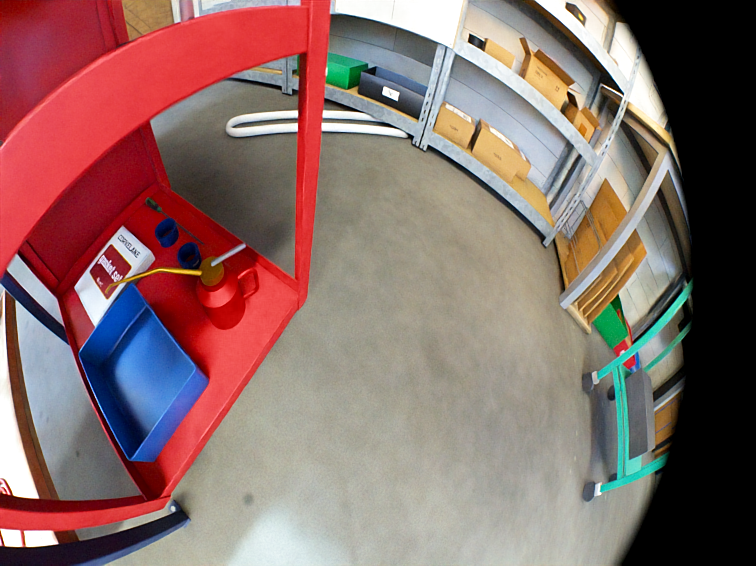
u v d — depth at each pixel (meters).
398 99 0.983
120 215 0.531
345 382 0.509
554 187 0.787
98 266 0.448
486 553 0.272
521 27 0.441
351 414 0.475
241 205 0.773
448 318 0.588
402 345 0.551
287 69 1.198
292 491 0.397
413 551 0.318
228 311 0.375
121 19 0.266
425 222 0.769
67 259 0.430
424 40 0.885
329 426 0.463
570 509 0.222
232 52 0.098
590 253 0.487
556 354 0.510
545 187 0.841
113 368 0.361
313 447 0.442
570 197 0.715
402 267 0.667
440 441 0.434
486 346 0.544
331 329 0.570
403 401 0.485
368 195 0.819
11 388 0.148
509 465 0.374
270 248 0.685
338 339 0.558
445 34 0.586
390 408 0.479
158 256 0.494
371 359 0.534
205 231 0.531
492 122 0.913
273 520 0.366
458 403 0.474
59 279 0.422
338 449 0.439
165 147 1.009
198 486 0.388
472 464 0.397
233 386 0.369
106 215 0.504
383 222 0.754
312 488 0.401
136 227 0.542
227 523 0.356
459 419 0.455
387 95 1.004
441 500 0.367
